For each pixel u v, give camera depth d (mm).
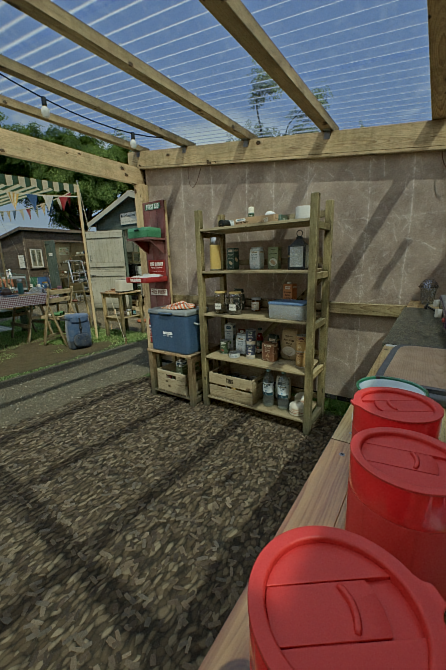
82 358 3947
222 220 2214
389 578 156
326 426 2181
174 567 1208
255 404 2330
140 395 2792
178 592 1116
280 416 2170
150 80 1471
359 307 2044
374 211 1926
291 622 137
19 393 2923
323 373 2227
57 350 4373
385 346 936
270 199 2284
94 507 1519
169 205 2828
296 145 2053
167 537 1340
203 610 1055
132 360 3811
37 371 3522
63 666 920
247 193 2376
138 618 1037
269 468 1760
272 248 2187
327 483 376
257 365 2188
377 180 1882
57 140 20903
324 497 354
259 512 1457
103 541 1331
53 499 1580
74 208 22708
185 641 969
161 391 2729
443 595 226
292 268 1935
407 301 1925
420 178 1762
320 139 1964
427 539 211
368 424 318
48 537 1359
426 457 245
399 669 120
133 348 4350
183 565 1214
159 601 1088
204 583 1144
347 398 2269
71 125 2284
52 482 1705
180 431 2174
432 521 207
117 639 981
